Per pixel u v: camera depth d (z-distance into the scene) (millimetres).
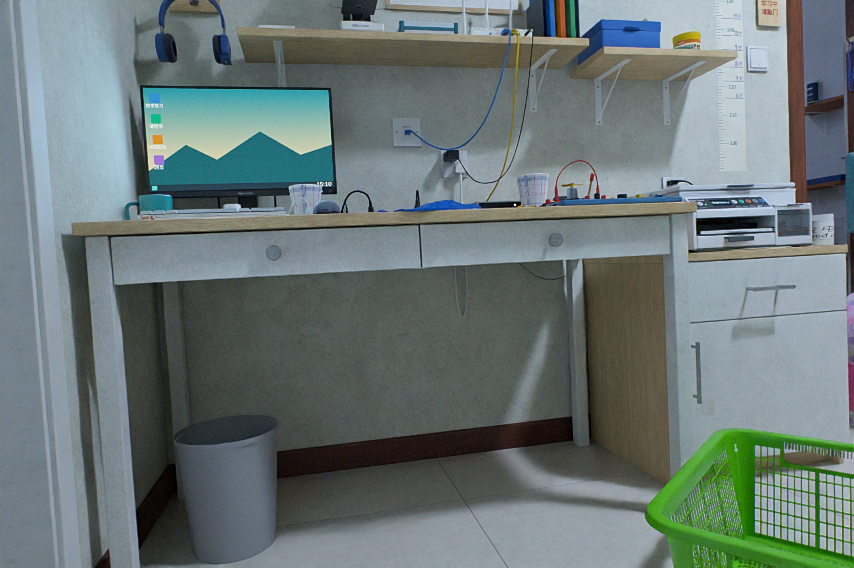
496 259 1181
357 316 1701
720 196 1494
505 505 1395
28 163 884
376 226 1166
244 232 1073
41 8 972
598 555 1143
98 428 1109
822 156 4291
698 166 1933
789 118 2001
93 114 1184
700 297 1413
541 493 1454
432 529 1291
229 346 1625
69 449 949
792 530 1202
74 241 1049
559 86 1816
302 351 1669
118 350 1036
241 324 1630
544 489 1478
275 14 1624
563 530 1254
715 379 1429
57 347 928
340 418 1699
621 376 1648
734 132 1958
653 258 1453
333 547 1232
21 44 877
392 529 1301
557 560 1133
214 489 1167
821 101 3993
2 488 881
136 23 1544
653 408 1499
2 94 864
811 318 1486
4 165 868
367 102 1688
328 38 1469
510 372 1811
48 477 895
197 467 1166
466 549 1194
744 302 1441
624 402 1640
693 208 1253
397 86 1705
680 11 1900
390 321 1723
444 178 1745
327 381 1688
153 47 1558
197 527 1189
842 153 4130
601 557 1135
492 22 1762
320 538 1276
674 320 1273
